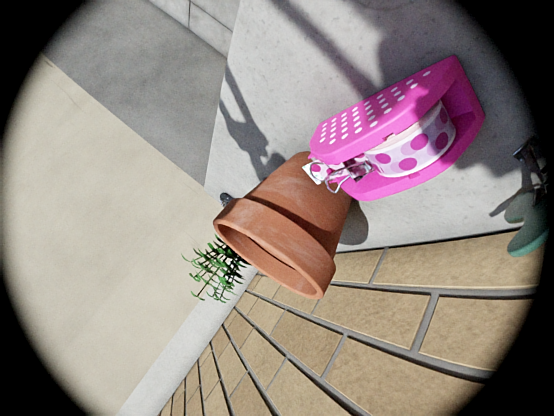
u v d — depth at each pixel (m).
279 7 0.182
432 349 0.208
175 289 0.869
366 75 0.188
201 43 1.149
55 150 0.836
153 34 1.079
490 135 0.163
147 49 1.051
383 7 0.142
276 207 0.241
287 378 0.359
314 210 0.248
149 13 1.099
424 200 0.256
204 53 1.140
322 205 0.256
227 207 0.262
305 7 0.171
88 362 0.719
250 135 0.354
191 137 1.022
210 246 0.502
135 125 0.958
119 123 0.938
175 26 1.127
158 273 0.863
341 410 0.240
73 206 0.819
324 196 0.262
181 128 1.017
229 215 0.244
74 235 0.800
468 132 0.146
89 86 0.929
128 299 0.811
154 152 0.958
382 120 0.148
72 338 0.721
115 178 0.889
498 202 0.199
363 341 0.293
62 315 0.728
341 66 0.195
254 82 0.266
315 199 0.255
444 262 0.264
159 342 0.810
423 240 0.310
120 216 0.865
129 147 0.931
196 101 1.067
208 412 0.480
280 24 0.194
